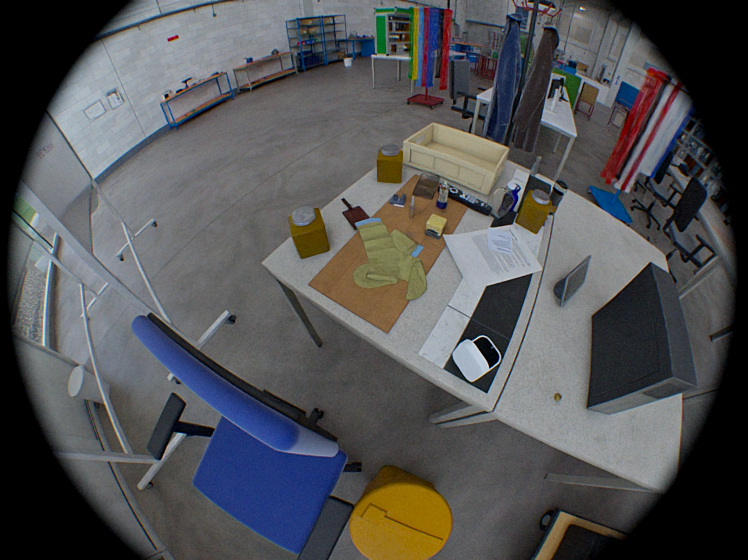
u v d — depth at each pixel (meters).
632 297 0.416
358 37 6.930
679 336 0.255
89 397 0.900
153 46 2.817
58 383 0.795
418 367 0.570
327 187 2.223
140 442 0.940
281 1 4.407
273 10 4.483
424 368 0.568
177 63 3.605
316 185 2.252
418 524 0.566
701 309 1.212
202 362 0.338
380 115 3.294
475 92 4.396
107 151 3.340
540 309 0.636
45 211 0.346
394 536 0.543
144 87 3.299
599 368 0.468
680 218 1.124
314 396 1.213
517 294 0.667
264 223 1.984
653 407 0.393
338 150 2.647
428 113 3.352
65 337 1.311
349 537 0.772
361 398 1.205
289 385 1.246
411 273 0.704
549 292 0.666
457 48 7.400
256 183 2.360
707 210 1.075
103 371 1.182
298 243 0.709
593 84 6.895
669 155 1.306
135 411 1.057
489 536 0.711
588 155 2.895
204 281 1.664
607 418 0.421
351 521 0.584
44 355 0.795
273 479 0.607
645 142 1.238
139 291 1.629
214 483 0.570
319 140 2.845
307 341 1.395
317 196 2.151
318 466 0.643
